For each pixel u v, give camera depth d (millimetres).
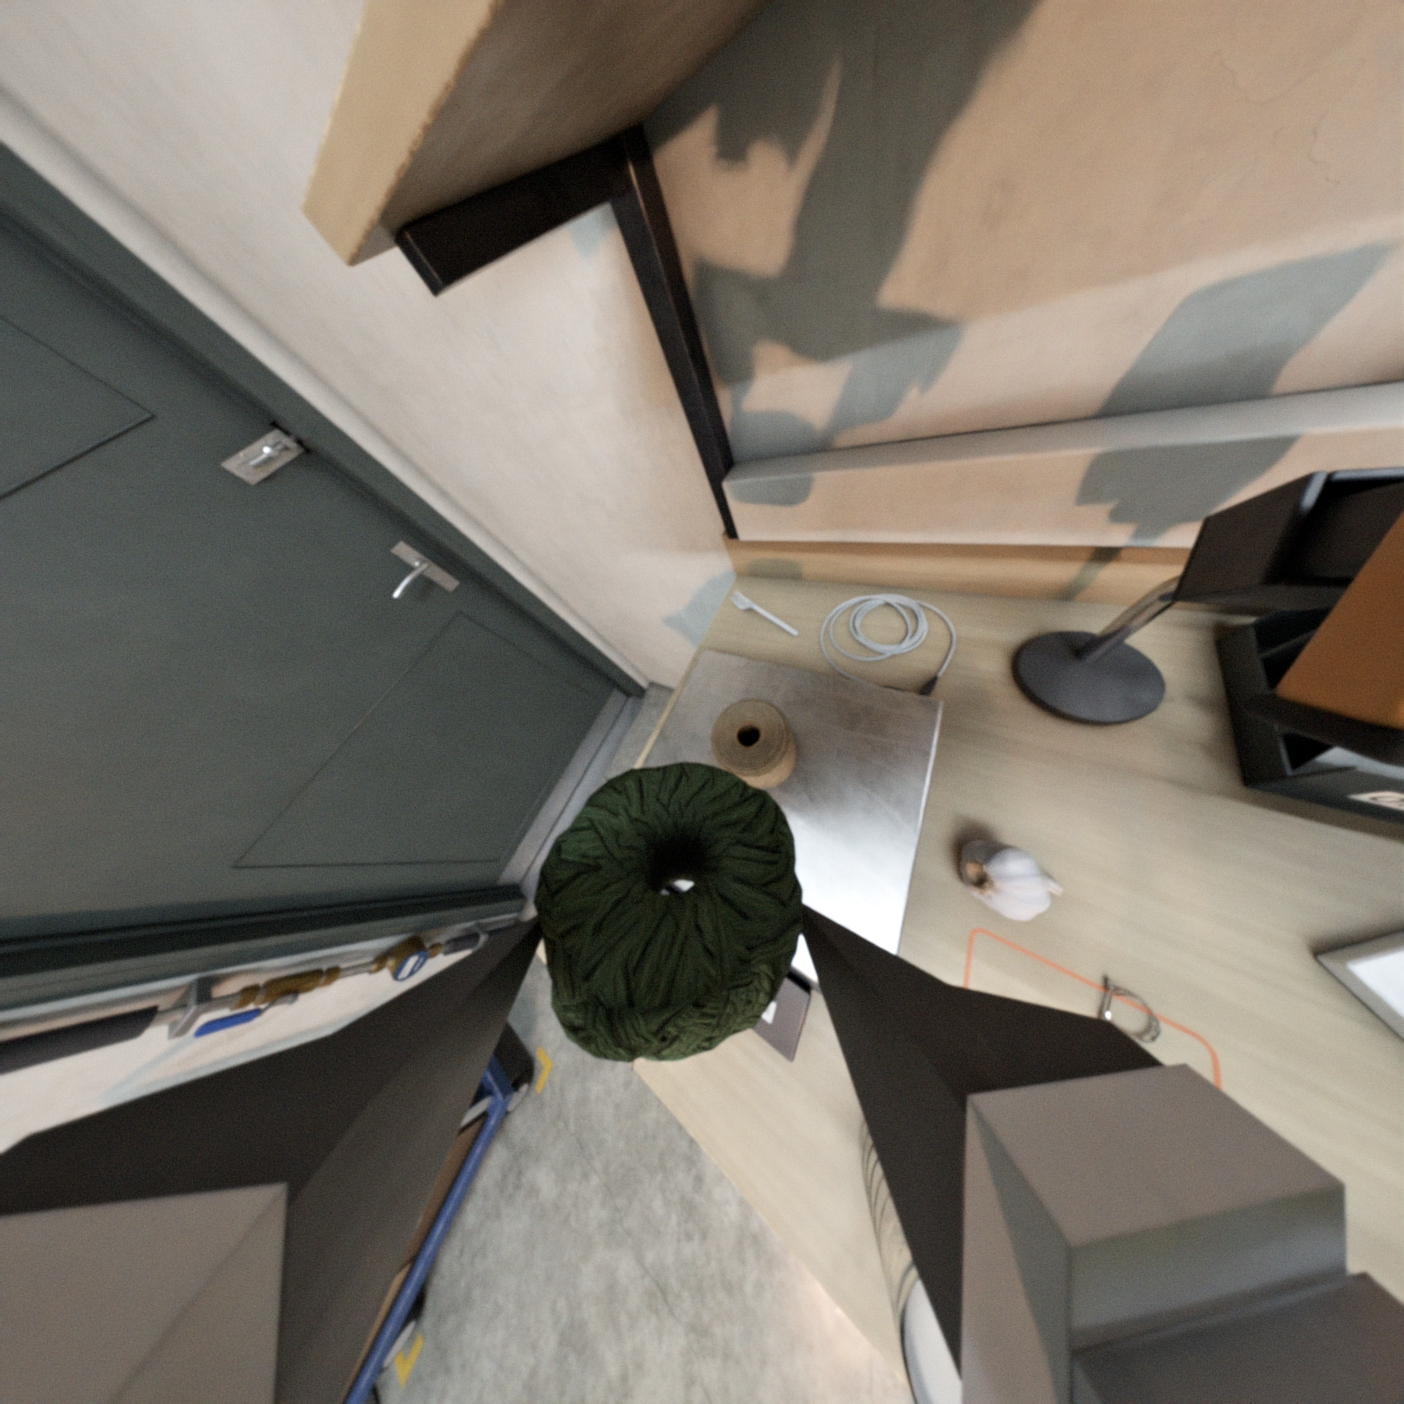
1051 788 278
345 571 738
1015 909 220
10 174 374
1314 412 181
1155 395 218
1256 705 128
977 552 348
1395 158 135
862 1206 205
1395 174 137
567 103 129
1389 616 100
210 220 402
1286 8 122
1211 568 173
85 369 465
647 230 230
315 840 796
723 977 70
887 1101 54
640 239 236
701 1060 267
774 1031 243
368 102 95
